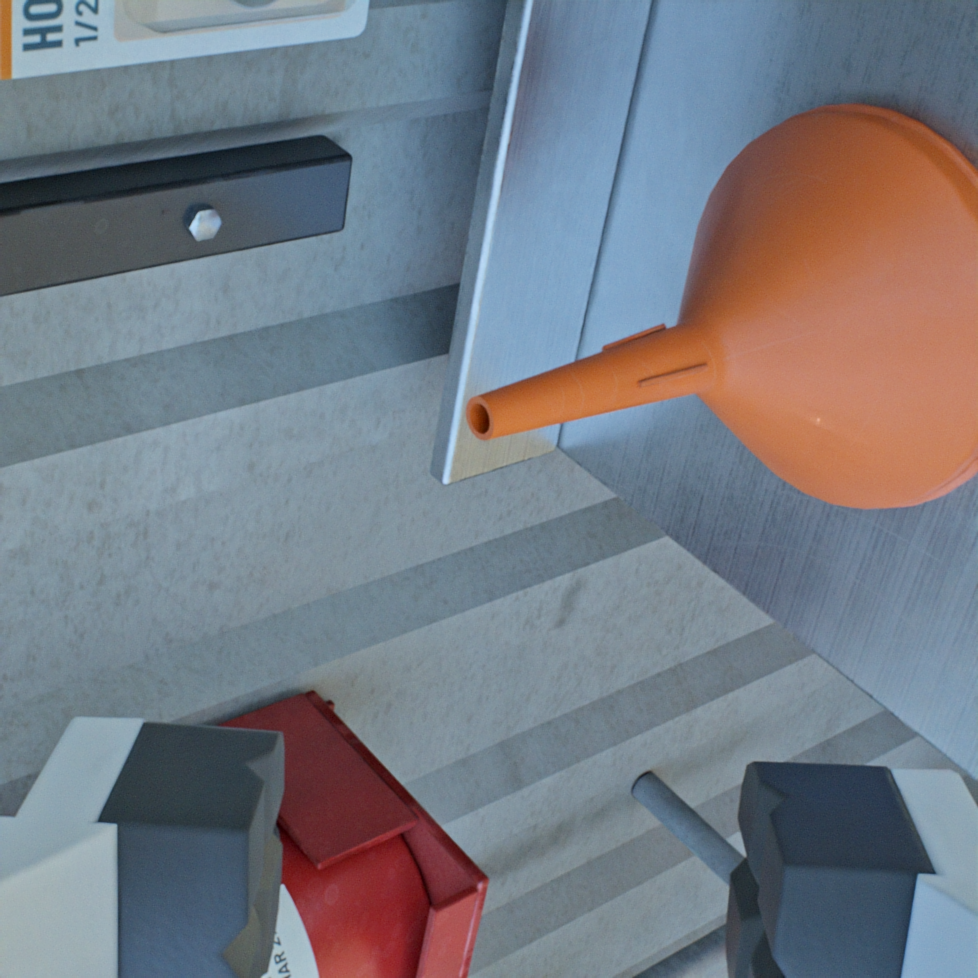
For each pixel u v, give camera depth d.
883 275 0.497
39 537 0.612
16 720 0.679
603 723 0.971
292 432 0.666
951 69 0.503
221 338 0.646
